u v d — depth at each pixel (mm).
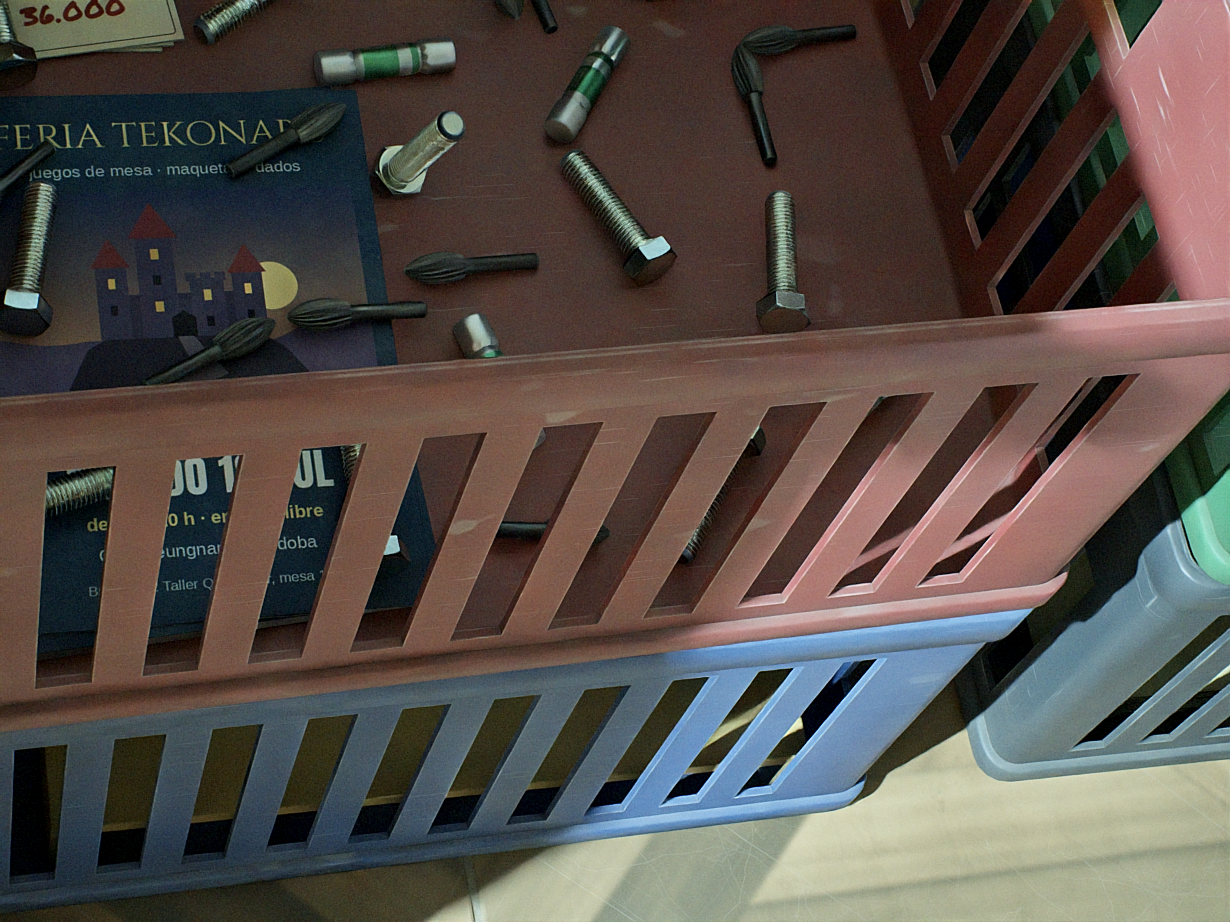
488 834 1073
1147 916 1148
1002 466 808
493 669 869
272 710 870
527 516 901
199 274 905
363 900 1068
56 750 1014
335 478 882
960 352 711
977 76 953
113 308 892
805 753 1056
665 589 901
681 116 994
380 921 1066
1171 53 815
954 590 908
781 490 787
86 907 1040
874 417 953
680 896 1101
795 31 1015
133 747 1022
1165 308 725
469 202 953
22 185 905
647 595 847
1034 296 924
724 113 999
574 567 810
